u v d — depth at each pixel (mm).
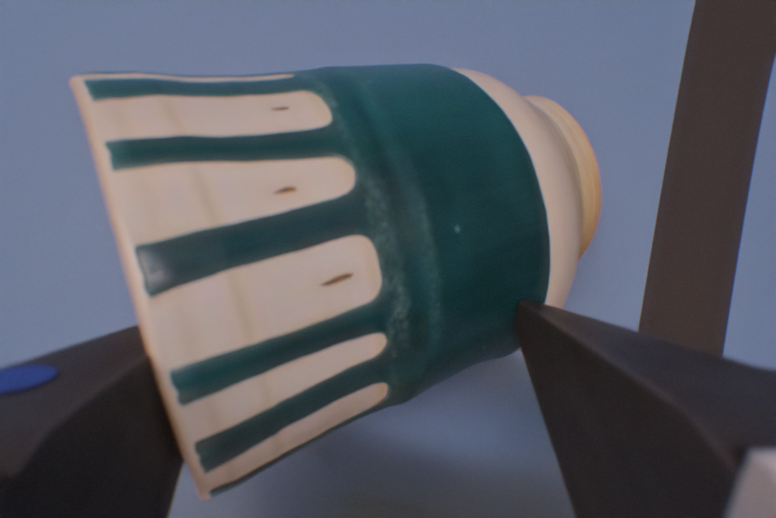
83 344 74
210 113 82
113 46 173
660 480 56
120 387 61
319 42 170
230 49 171
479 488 161
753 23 164
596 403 71
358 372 90
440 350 97
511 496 161
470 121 98
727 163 162
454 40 168
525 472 161
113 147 72
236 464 85
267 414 82
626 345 74
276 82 94
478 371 163
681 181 163
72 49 174
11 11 175
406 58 169
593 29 166
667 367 65
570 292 163
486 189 94
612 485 67
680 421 52
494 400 162
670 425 54
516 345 117
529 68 167
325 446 164
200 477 82
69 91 173
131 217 69
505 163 97
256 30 171
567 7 167
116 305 169
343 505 163
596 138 165
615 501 66
